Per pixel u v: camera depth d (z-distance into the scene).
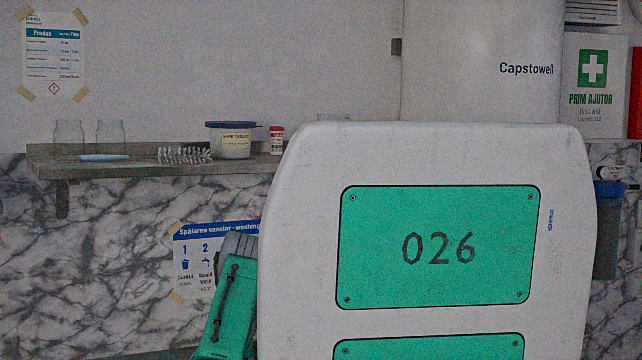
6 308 2.023
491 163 0.990
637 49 2.776
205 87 2.173
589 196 1.031
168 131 2.145
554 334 1.066
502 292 1.035
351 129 0.945
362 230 0.978
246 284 1.347
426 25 2.095
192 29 2.139
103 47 2.049
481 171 0.990
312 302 0.992
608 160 2.809
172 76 2.132
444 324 1.032
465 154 0.980
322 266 0.983
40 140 2.011
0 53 1.949
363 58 2.363
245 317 1.288
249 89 2.226
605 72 2.583
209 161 1.952
